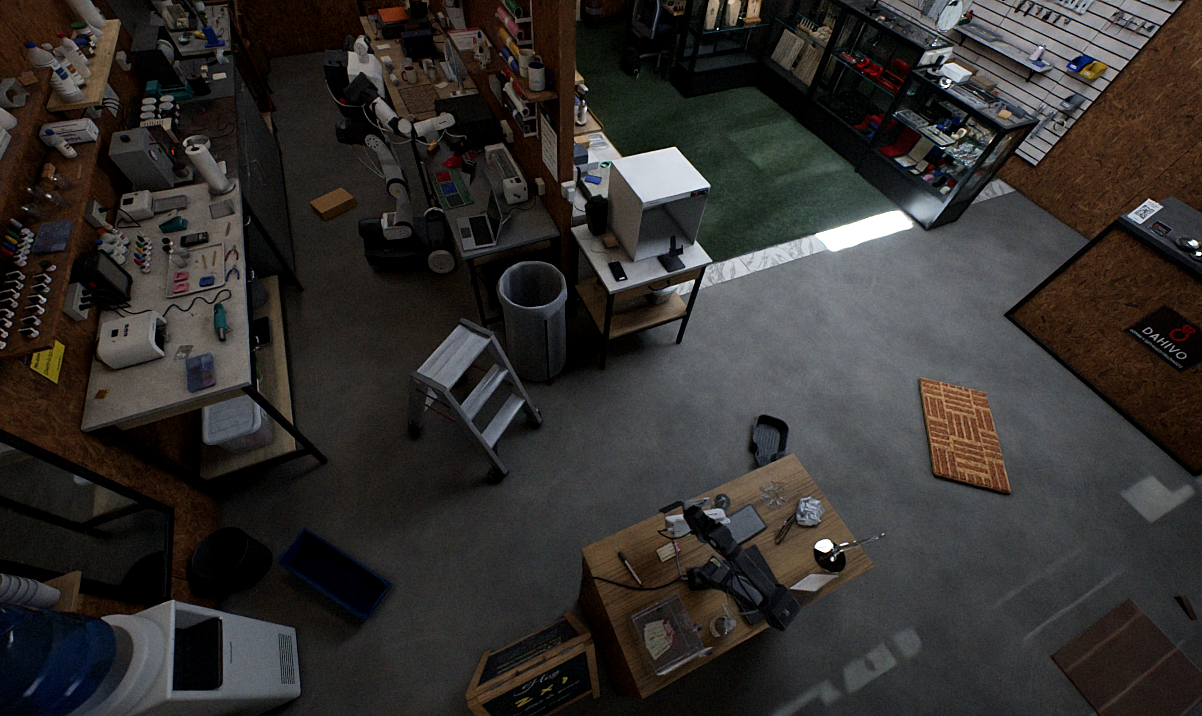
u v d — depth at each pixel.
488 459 2.656
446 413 3.003
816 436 3.052
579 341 3.386
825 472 2.913
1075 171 4.315
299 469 2.746
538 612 2.393
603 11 6.602
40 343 1.606
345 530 2.568
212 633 1.718
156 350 2.027
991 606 2.525
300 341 3.256
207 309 2.232
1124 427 3.219
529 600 2.422
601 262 2.700
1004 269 4.077
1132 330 3.094
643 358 3.331
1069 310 3.372
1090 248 3.162
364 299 3.501
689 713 2.191
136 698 1.398
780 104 5.453
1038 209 4.607
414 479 2.749
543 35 2.176
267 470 2.732
